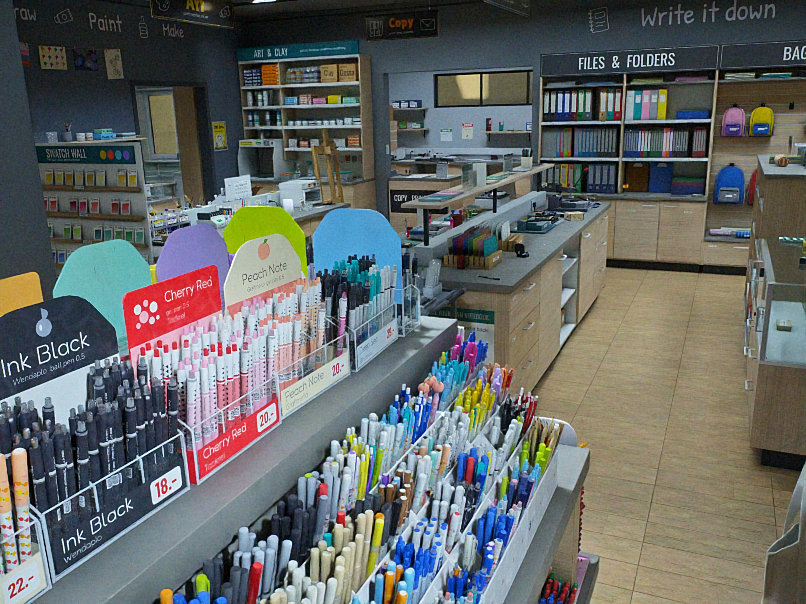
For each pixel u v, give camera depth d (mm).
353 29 8961
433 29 6982
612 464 3639
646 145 7639
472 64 8456
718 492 3354
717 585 2715
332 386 1143
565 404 4377
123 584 676
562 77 8050
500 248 4460
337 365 1150
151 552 724
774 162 5028
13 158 3057
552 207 6029
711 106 7508
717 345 5344
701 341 5442
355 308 1194
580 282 5499
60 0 6923
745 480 3452
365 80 8889
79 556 704
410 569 910
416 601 960
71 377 776
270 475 886
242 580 743
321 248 1400
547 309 4502
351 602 877
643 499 3313
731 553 2902
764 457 3576
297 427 999
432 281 3791
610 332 5712
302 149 9342
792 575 2362
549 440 1355
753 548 2931
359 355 1205
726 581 2735
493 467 1218
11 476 681
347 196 8892
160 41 8162
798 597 2382
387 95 9104
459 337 1415
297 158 9735
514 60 8245
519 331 3900
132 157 4422
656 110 7502
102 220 4668
